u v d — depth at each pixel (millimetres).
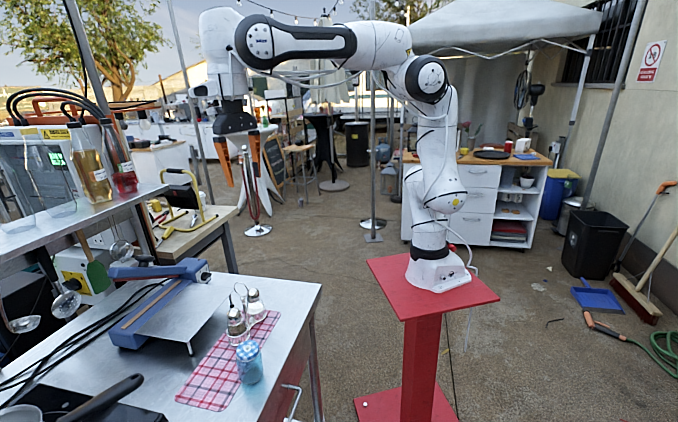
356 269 2661
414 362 1145
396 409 1498
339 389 1623
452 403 1527
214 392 671
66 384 708
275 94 5005
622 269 2498
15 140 1075
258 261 2852
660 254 1952
